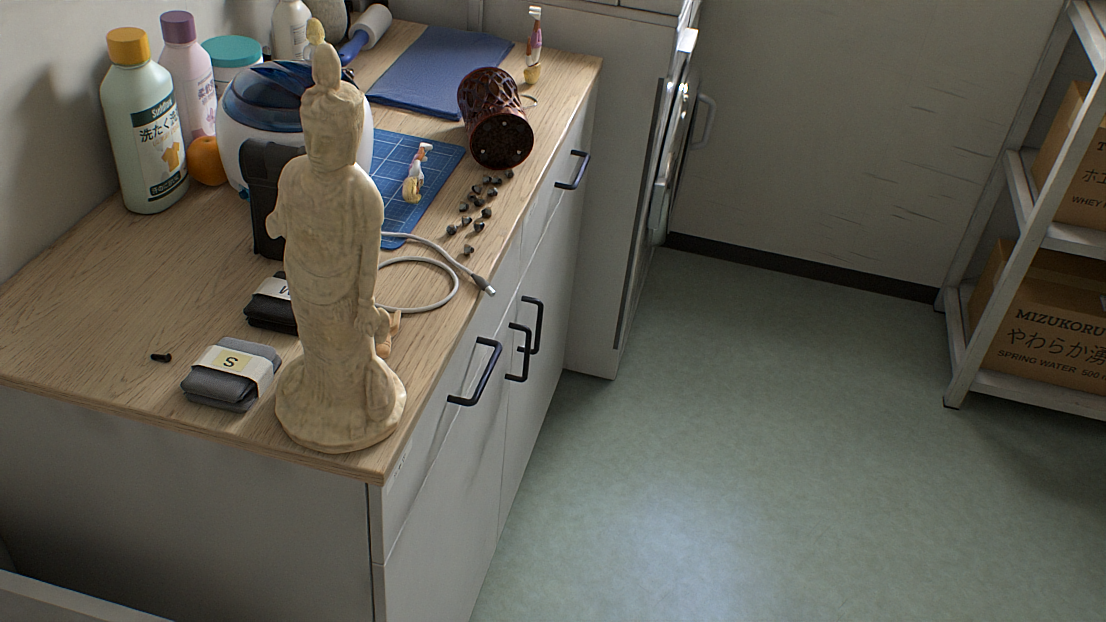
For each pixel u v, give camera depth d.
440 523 1.326
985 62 2.341
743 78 2.523
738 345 2.559
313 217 0.863
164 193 1.291
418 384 1.082
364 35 1.732
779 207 2.721
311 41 1.526
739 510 2.112
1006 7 2.255
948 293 2.659
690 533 2.051
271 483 1.037
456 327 1.165
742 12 2.421
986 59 2.336
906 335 2.653
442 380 1.150
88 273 1.189
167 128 1.259
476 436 1.441
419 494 1.166
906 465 2.261
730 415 2.346
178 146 1.295
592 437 2.249
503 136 1.427
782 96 2.525
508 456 1.797
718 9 2.432
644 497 2.119
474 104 1.451
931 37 2.339
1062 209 2.123
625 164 2.015
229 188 1.365
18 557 1.287
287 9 1.571
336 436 0.987
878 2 2.322
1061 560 2.075
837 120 2.525
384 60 1.735
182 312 1.146
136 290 1.171
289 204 0.870
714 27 2.462
